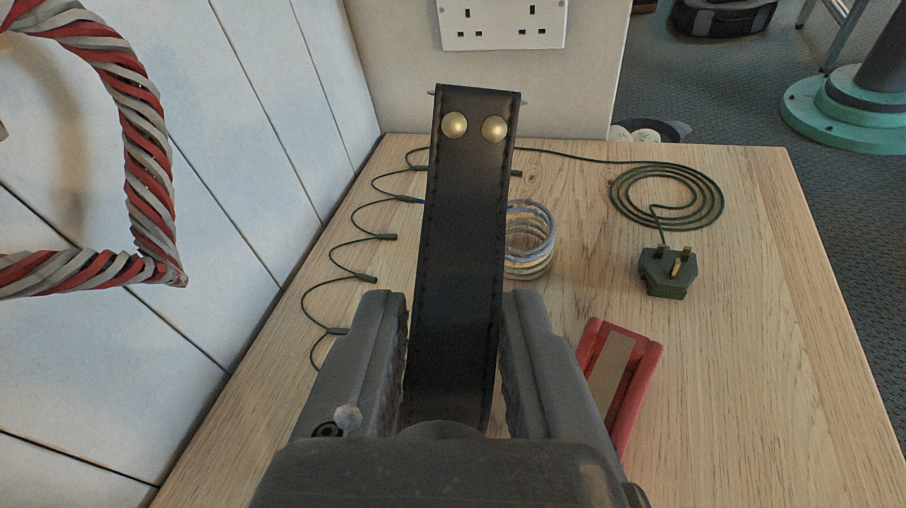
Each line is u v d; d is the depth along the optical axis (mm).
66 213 269
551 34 462
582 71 519
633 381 317
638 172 516
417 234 504
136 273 223
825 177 1475
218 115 372
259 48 408
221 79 370
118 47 217
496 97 94
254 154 418
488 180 99
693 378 345
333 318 438
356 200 564
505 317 92
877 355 1054
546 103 564
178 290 354
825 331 355
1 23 179
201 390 391
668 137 1543
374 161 619
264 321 463
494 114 95
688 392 338
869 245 1267
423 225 97
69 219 271
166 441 361
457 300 92
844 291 1181
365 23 549
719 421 321
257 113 415
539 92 555
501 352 93
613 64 503
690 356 357
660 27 2425
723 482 295
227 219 396
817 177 1480
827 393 323
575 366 75
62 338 276
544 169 550
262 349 425
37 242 256
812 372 335
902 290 1158
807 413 316
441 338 91
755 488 290
